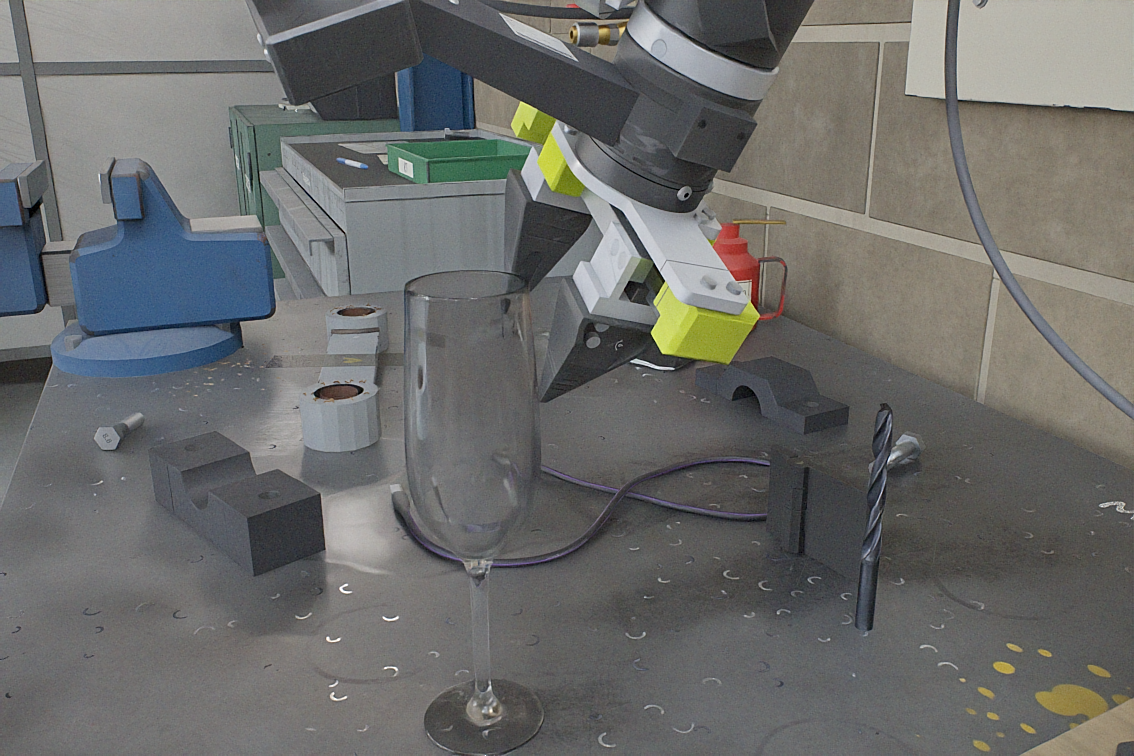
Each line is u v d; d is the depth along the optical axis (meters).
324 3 0.284
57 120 3.362
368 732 0.474
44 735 0.474
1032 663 0.524
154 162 3.506
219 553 0.642
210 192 3.600
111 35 3.345
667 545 0.649
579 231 0.437
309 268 1.775
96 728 0.478
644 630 0.556
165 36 3.403
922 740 0.467
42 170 1.023
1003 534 0.661
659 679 0.513
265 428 0.851
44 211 3.428
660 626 0.559
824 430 0.840
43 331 3.538
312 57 0.284
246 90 3.544
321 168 1.750
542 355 1.046
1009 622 0.561
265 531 0.611
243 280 1.033
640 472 0.760
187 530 0.673
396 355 0.956
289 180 1.993
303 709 0.491
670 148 0.351
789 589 0.596
